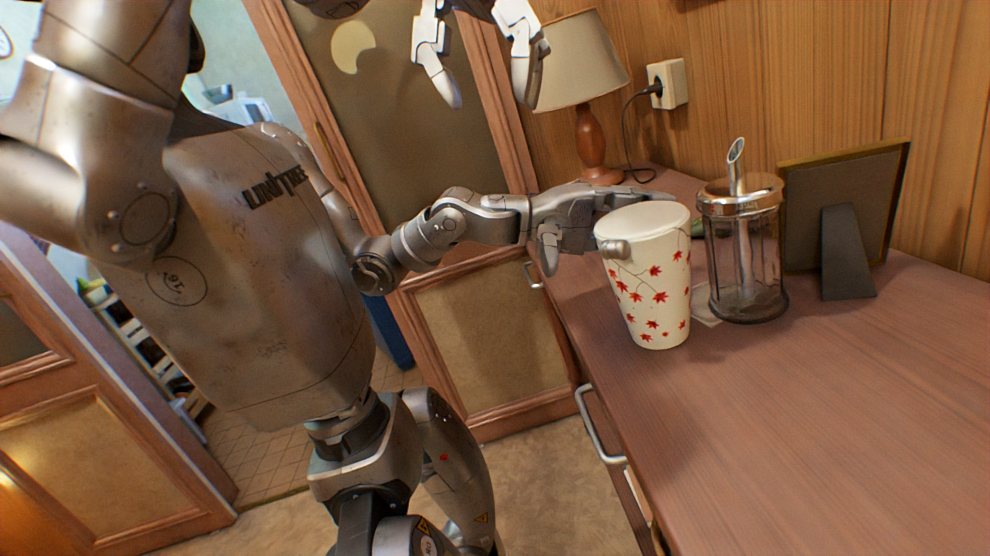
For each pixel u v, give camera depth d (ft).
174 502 4.854
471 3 1.164
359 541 1.500
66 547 5.104
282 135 1.693
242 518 5.117
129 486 4.697
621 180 3.216
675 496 1.014
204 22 11.817
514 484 4.384
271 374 1.286
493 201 1.628
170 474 4.643
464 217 1.647
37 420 4.256
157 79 0.848
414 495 4.645
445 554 1.611
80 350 3.987
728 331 1.455
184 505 4.887
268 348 1.246
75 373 4.071
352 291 1.646
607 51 2.818
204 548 4.886
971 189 1.302
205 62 12.188
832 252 1.421
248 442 6.456
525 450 4.727
